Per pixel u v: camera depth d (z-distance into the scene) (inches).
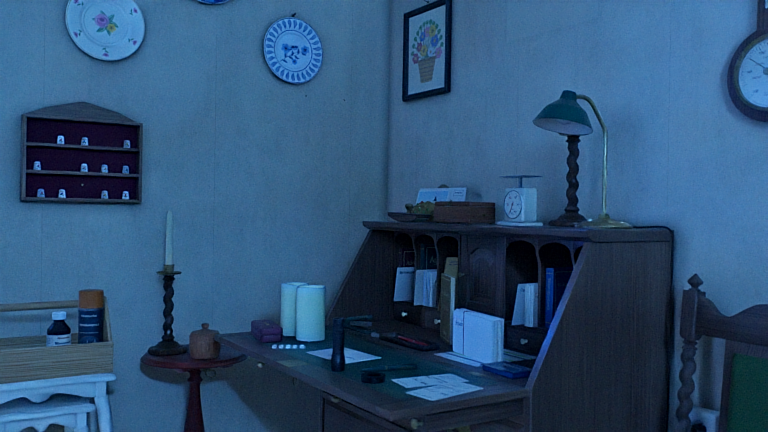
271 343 75.87
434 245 89.99
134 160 89.75
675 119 68.58
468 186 94.25
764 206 61.28
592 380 62.04
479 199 92.38
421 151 103.14
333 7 105.10
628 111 73.13
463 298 81.14
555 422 59.64
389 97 110.32
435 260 90.11
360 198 108.06
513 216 75.02
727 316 60.74
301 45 102.09
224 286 96.62
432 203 90.97
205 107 94.85
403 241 94.09
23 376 73.04
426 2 102.52
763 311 57.74
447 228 77.18
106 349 77.53
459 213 81.57
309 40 102.37
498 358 65.98
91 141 86.96
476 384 59.20
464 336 70.61
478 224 79.50
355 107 107.36
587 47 77.71
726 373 59.89
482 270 78.56
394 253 93.34
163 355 84.84
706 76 65.92
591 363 61.94
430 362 67.53
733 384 58.74
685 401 62.87
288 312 79.58
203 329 84.15
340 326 62.97
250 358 98.80
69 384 75.47
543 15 83.25
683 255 67.70
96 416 85.00
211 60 95.21
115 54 87.86
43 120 84.05
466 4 95.01
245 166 98.01
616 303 63.61
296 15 101.87
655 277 66.54
